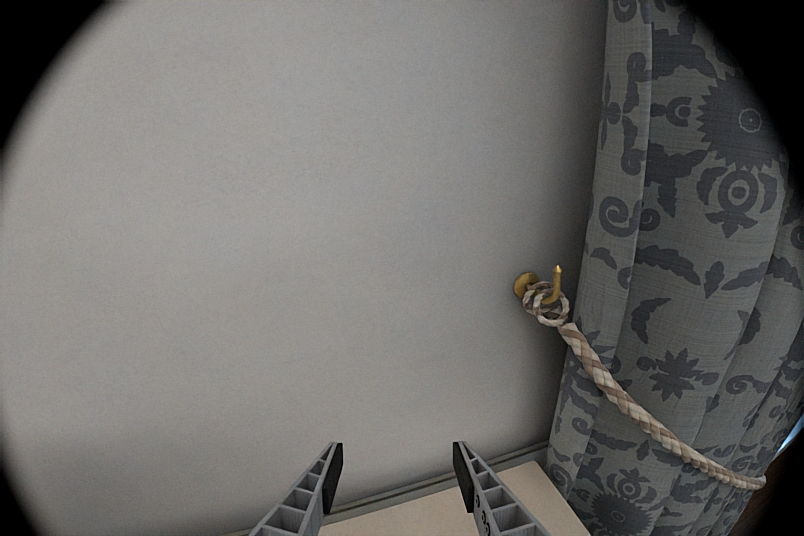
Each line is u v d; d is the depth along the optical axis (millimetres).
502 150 301
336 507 440
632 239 260
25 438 296
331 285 314
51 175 221
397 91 261
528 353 411
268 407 352
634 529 417
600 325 317
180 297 284
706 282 268
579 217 350
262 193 268
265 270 293
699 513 409
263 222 277
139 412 317
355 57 244
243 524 416
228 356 317
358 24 235
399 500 450
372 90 256
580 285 320
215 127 240
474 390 414
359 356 353
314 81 244
